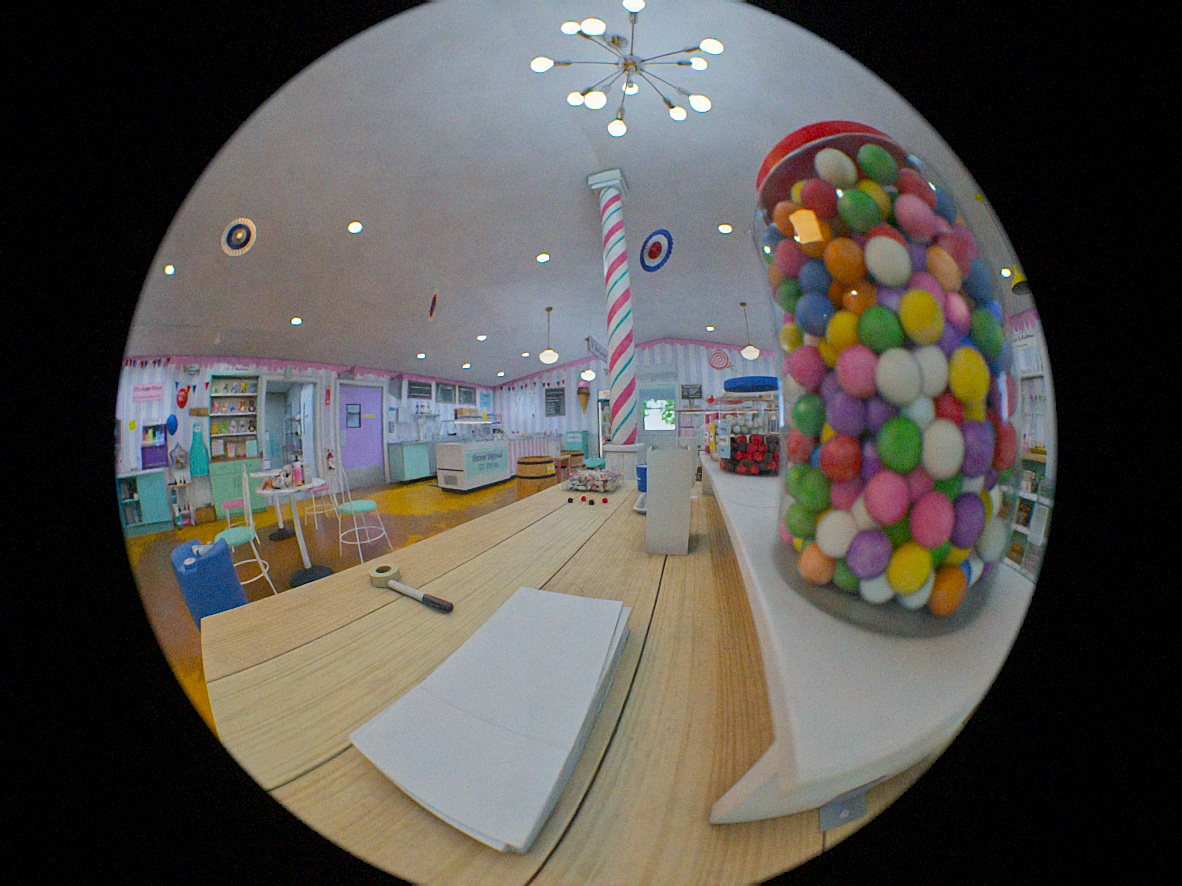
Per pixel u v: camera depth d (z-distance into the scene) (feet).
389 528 8.446
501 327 15.439
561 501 2.989
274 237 2.943
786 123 2.037
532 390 27.040
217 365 4.844
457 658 0.599
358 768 0.175
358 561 5.643
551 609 0.891
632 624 0.965
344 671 0.491
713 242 8.194
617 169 5.406
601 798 0.262
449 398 22.791
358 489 14.495
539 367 25.288
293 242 3.691
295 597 0.746
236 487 5.883
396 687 0.520
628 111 3.181
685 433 22.013
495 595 1.177
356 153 2.412
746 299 12.089
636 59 1.074
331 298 7.290
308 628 0.602
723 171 4.538
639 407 23.447
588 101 1.589
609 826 0.179
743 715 0.440
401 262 7.397
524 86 2.340
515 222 7.313
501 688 0.510
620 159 4.983
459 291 10.616
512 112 3.065
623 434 6.190
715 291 12.221
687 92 1.386
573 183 5.974
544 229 7.989
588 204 7.014
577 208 7.152
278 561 4.245
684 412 12.116
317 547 5.804
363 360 13.773
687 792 0.246
